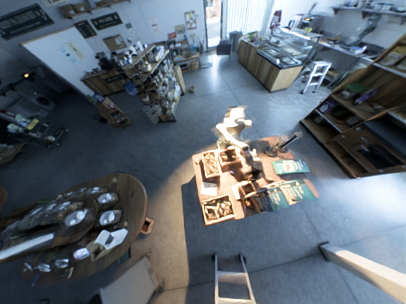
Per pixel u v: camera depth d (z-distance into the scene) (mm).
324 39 2979
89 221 1006
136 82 2085
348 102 1619
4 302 1390
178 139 2699
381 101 1475
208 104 3278
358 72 1439
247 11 4589
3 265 1652
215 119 2901
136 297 1008
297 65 2536
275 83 2910
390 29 2019
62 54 3327
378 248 1246
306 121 2352
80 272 992
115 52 3476
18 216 1938
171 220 1774
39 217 1002
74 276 978
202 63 5020
